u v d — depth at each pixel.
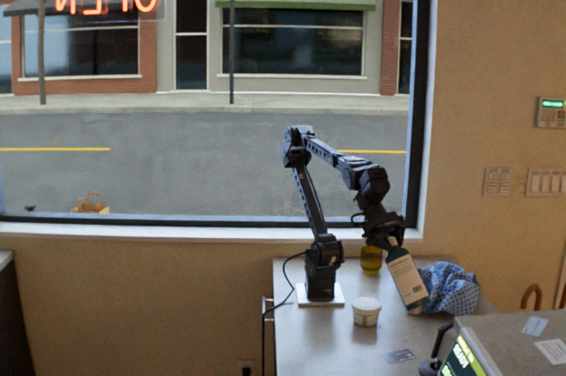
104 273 2.208
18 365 2.122
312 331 1.635
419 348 1.537
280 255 2.206
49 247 2.175
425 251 2.220
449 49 2.026
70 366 2.316
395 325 1.669
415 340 1.581
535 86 2.066
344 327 1.659
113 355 2.303
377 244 1.460
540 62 2.043
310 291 1.808
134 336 2.281
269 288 2.240
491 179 2.146
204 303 2.249
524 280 2.269
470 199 2.172
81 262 2.194
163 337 2.285
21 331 2.188
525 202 2.182
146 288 2.228
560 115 2.067
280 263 2.120
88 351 2.297
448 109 2.082
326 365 1.460
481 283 2.264
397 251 1.444
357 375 1.413
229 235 2.180
